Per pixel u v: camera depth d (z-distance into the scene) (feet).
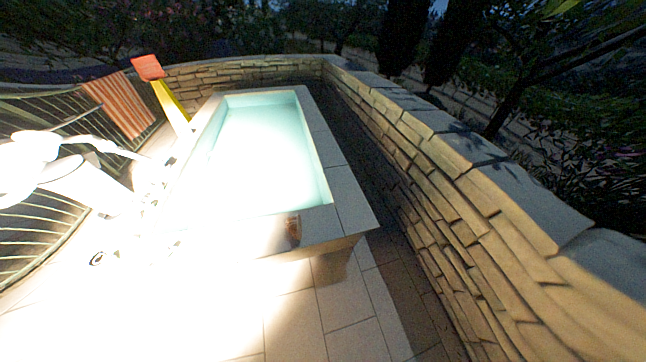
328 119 9.468
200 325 2.860
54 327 2.532
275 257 3.097
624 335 1.130
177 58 10.973
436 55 13.291
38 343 2.416
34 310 2.699
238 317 3.038
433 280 3.493
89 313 2.678
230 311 3.099
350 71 6.459
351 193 3.500
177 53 10.823
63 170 2.957
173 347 2.529
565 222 1.581
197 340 2.674
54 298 2.815
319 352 2.717
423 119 3.339
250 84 9.556
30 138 1.495
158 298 3.083
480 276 2.352
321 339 2.867
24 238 3.684
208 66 8.052
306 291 3.472
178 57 11.117
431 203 3.391
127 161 6.323
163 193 3.270
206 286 3.388
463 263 2.763
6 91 5.922
